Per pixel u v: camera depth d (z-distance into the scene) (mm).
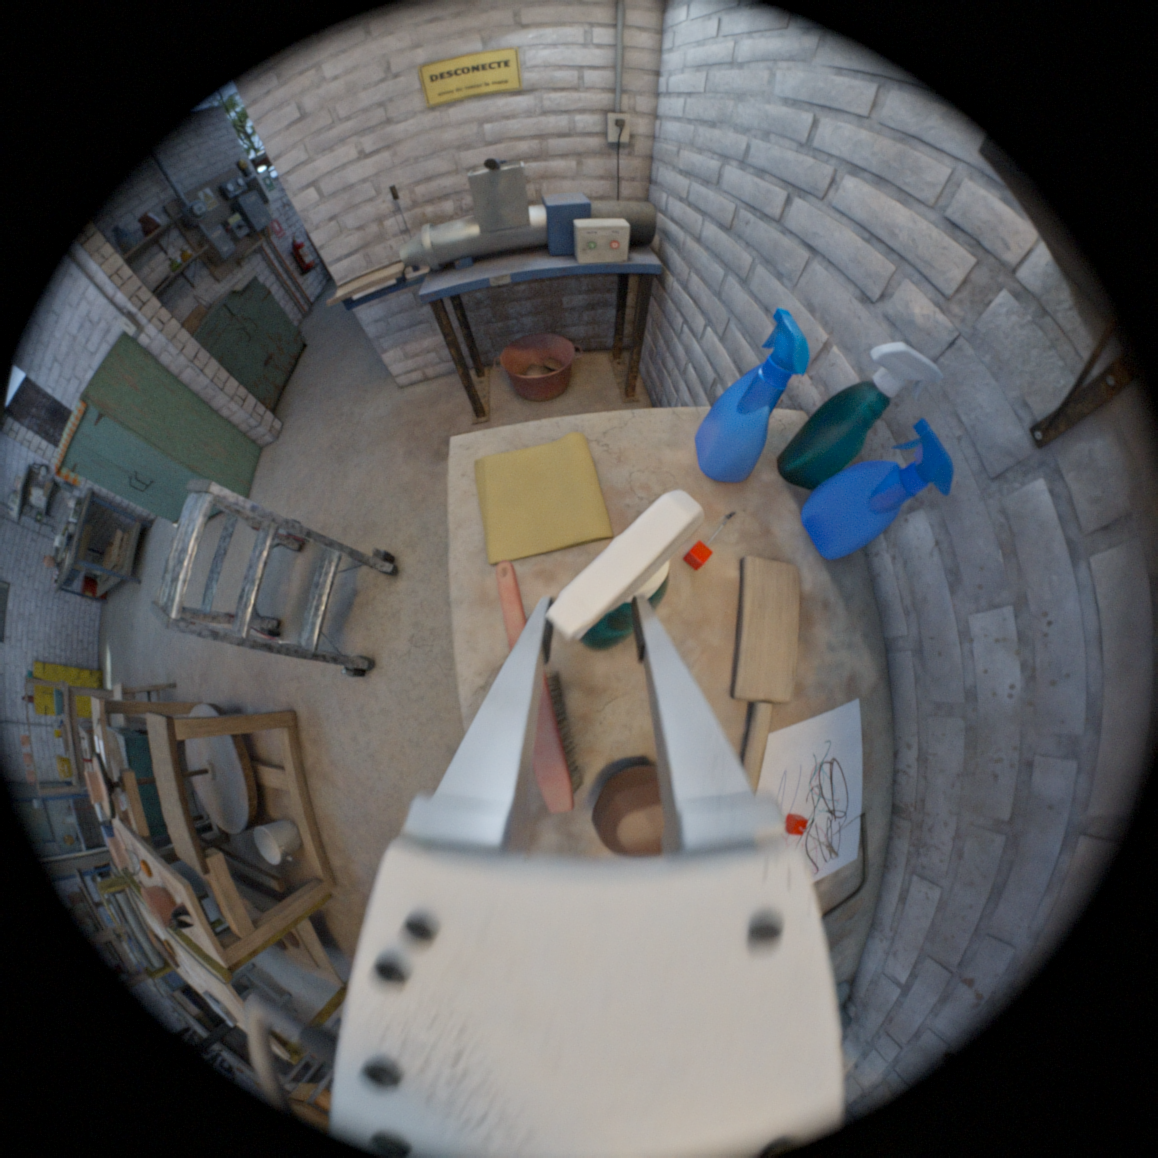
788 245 325
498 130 375
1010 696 146
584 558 423
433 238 615
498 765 78
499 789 72
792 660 363
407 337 1195
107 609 1275
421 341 1244
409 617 1200
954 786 203
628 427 471
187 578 497
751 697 355
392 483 1347
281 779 969
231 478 1241
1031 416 89
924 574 298
